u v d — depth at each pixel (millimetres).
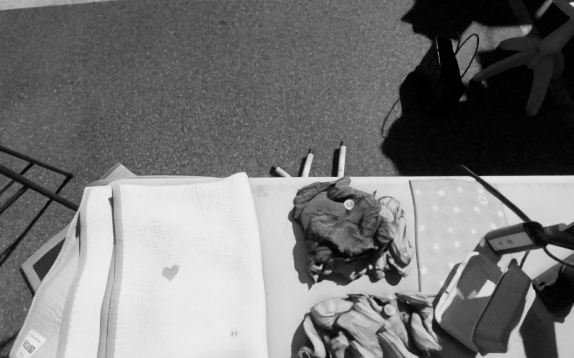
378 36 1811
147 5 1902
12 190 1461
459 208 670
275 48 1774
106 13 1879
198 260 570
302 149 1542
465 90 1676
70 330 493
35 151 1536
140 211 615
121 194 608
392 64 1736
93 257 571
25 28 1839
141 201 625
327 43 1789
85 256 568
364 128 1586
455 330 574
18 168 1502
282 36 1807
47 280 542
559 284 596
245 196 655
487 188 687
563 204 675
